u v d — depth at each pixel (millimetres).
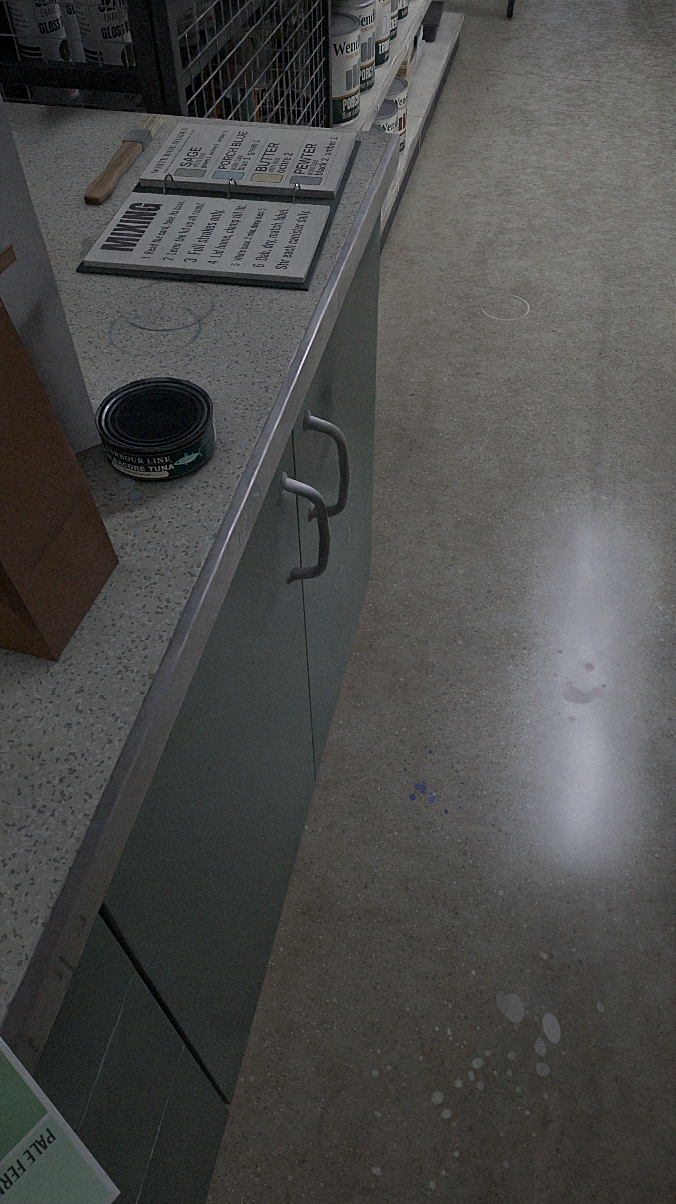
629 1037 1183
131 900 552
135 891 557
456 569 1756
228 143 957
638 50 3756
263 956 1106
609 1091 1140
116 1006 556
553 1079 1150
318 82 1770
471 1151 1098
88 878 422
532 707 1536
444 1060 1166
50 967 393
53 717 479
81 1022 499
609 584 1726
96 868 430
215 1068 913
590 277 2506
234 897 867
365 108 2073
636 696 1550
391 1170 1085
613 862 1347
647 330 2322
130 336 727
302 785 1200
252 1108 1131
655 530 1825
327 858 1355
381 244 2586
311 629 1064
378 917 1294
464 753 1476
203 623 543
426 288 2473
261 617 785
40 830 435
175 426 600
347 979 1236
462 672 1588
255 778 875
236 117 1625
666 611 1679
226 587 582
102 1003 529
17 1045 372
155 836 580
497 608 1687
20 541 450
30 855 426
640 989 1224
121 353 711
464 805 1413
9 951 396
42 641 494
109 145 984
